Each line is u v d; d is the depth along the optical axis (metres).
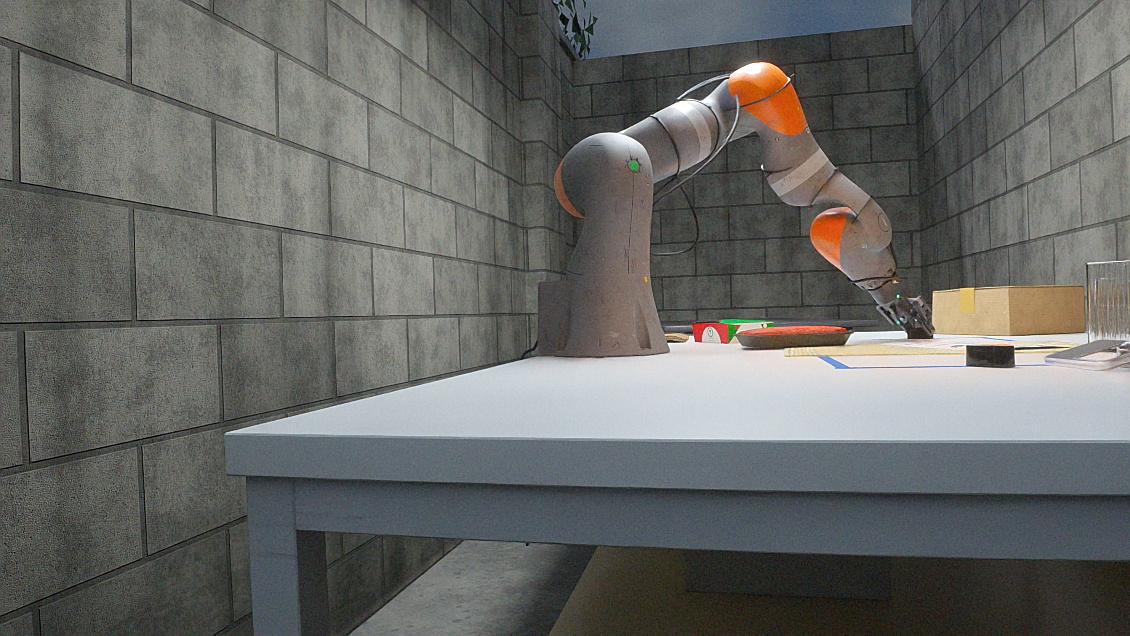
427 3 2.356
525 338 3.332
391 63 2.102
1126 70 1.742
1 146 0.960
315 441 0.518
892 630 1.223
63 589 1.034
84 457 1.079
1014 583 1.400
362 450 0.510
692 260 4.266
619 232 1.346
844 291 4.055
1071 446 0.407
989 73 2.741
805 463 0.441
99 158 1.119
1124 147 1.772
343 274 1.824
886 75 3.976
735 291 4.207
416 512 0.512
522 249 3.322
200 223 1.337
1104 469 0.403
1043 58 2.237
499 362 2.971
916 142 3.944
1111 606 1.266
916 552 0.437
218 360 1.376
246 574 1.432
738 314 4.205
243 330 1.449
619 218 1.340
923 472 0.426
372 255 1.971
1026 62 2.375
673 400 0.660
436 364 2.364
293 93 1.630
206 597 1.321
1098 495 0.405
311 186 1.694
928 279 3.793
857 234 1.558
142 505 1.185
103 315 1.122
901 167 3.967
